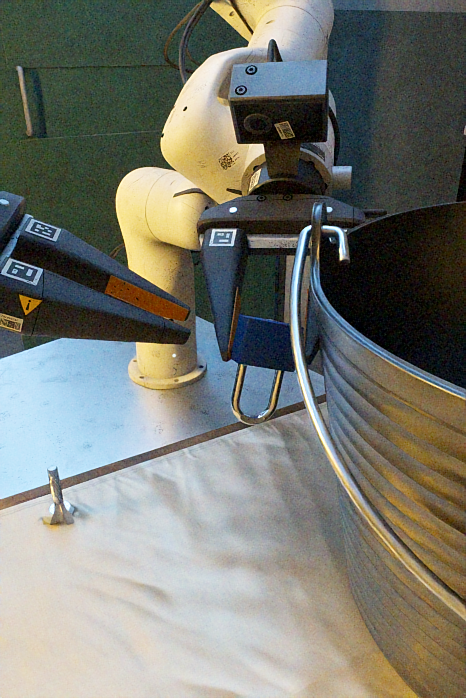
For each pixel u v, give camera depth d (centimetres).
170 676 34.5
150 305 36.4
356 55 247.4
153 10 183.1
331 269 35.3
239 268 41.3
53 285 30.8
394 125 272.5
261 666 35.0
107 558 42.3
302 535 44.2
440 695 30.2
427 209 41.6
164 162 205.2
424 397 21.1
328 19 67.5
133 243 80.8
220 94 63.1
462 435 20.5
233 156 54.2
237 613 38.2
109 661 35.3
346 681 34.2
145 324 33.1
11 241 34.3
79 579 40.7
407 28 254.2
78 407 84.2
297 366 28.0
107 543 43.6
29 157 184.6
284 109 39.1
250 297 246.6
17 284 29.5
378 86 259.2
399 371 21.6
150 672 34.7
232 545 43.4
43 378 91.5
